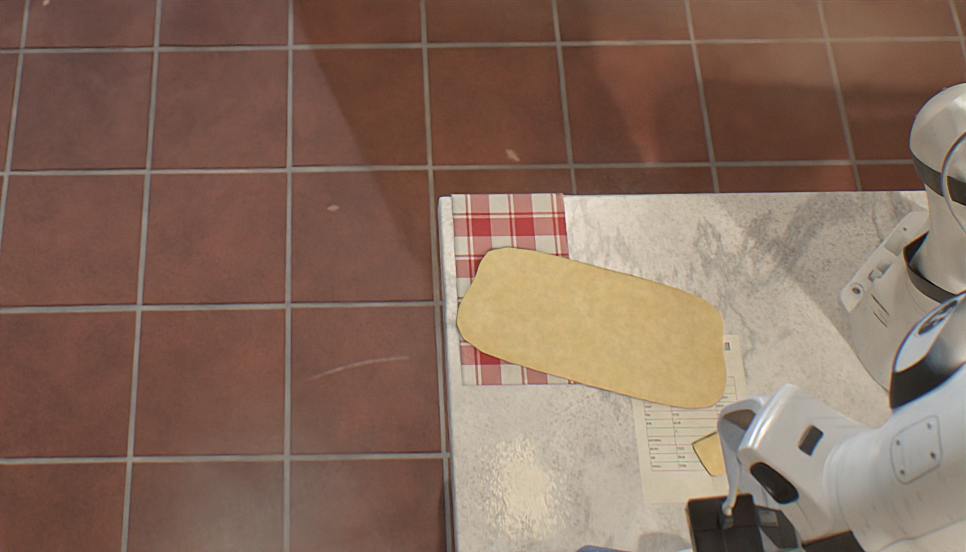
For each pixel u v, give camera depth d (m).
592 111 2.799
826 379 1.638
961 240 1.427
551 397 1.629
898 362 0.942
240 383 2.525
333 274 2.629
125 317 2.589
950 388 0.881
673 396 1.626
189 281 2.624
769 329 1.669
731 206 1.750
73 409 2.503
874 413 1.617
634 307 1.679
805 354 1.653
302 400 2.508
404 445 2.466
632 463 1.590
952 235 1.427
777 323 1.673
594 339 1.660
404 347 2.556
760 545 0.953
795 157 2.744
